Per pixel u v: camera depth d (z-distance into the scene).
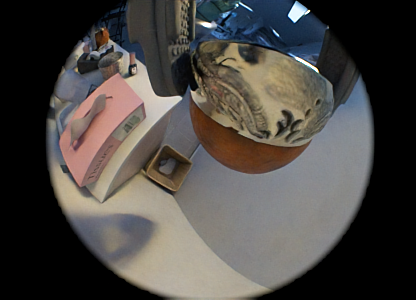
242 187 0.316
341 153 0.072
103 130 0.080
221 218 0.268
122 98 0.102
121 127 0.110
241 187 0.320
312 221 0.061
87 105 0.056
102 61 0.066
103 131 0.080
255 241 0.128
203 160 0.758
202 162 0.746
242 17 2.092
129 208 0.165
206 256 0.125
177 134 1.068
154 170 0.843
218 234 0.215
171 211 0.366
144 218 0.177
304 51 0.488
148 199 0.325
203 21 0.198
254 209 0.216
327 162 0.110
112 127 0.090
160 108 0.204
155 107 0.197
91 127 0.066
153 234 0.132
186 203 0.487
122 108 0.102
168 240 0.142
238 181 0.353
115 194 0.162
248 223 0.190
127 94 0.107
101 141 0.076
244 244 0.138
